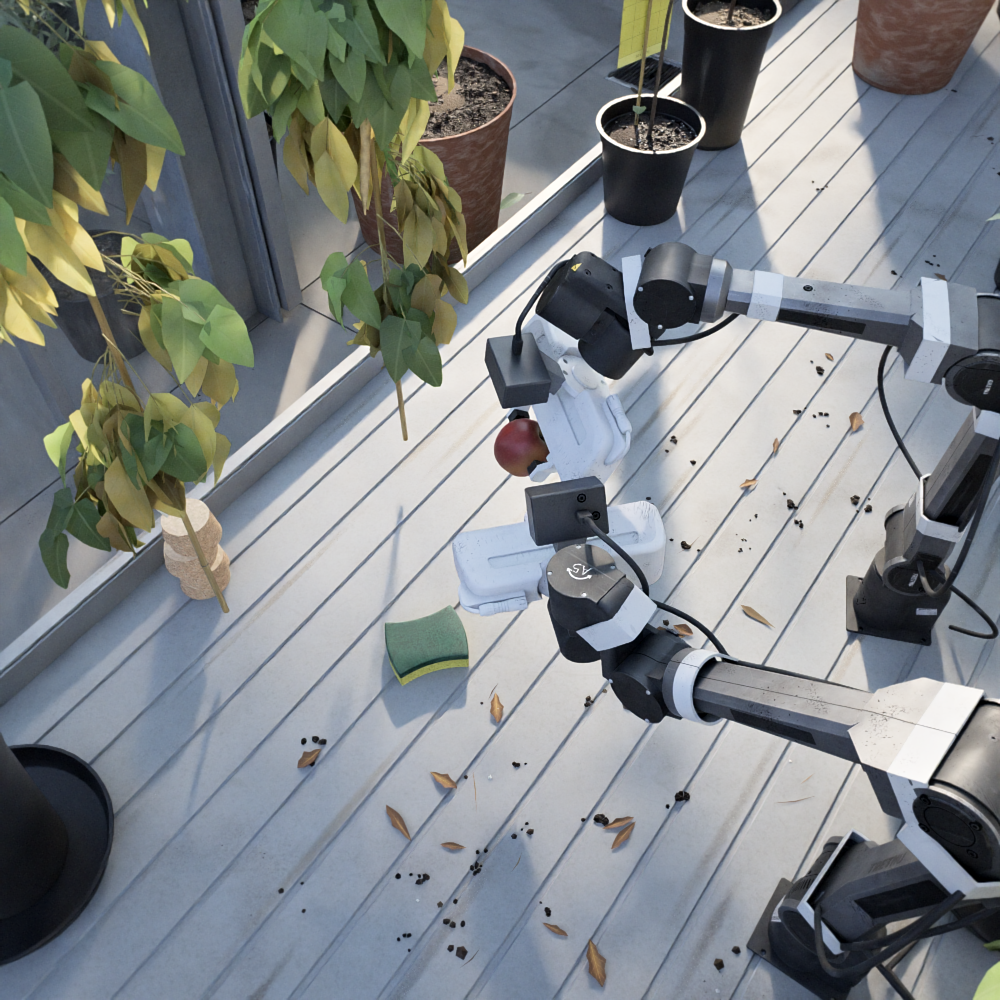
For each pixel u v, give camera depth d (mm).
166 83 2041
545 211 1587
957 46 1778
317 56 759
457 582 1175
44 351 2016
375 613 1148
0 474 2265
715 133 1712
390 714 1068
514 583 880
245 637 1128
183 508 853
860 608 1127
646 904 943
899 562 1014
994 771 570
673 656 776
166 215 2225
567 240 1586
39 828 900
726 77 1625
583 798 1008
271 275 2462
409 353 986
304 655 1114
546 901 945
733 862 968
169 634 1131
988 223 1616
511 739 1049
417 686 1089
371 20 745
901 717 621
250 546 1213
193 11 1958
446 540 1213
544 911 939
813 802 1005
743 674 734
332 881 958
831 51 1963
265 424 2360
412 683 1091
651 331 894
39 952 918
